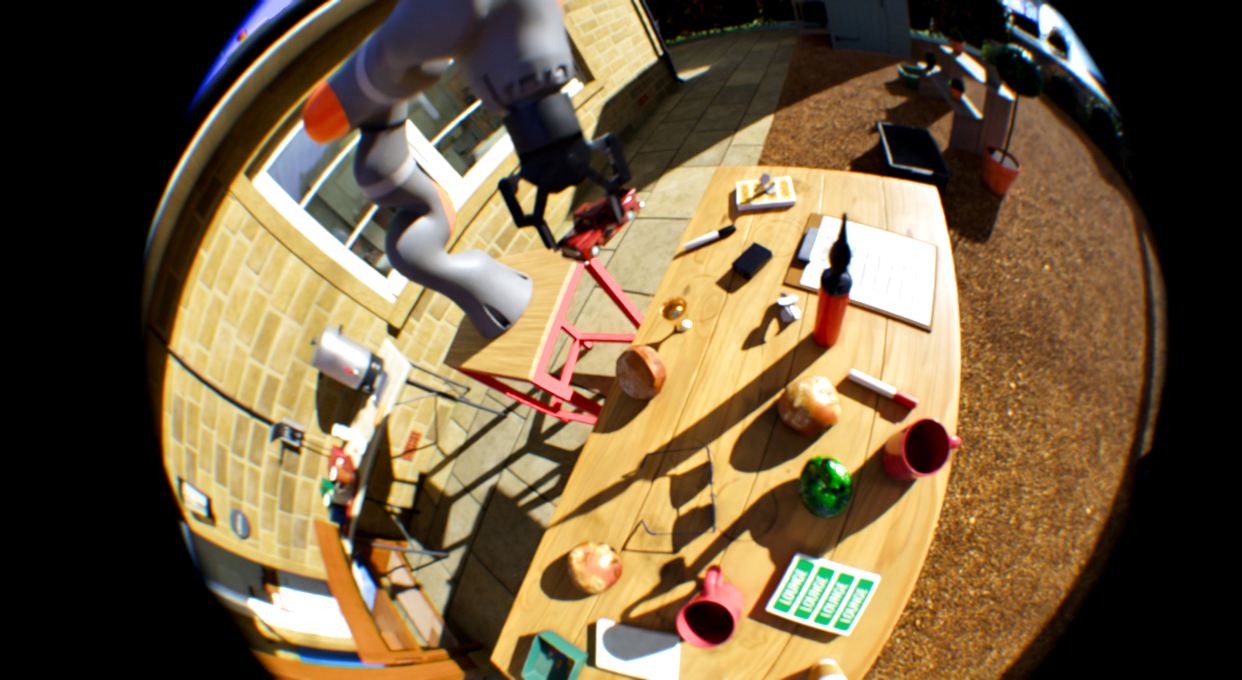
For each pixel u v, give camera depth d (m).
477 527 1.410
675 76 3.215
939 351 0.411
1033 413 0.634
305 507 0.881
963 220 1.166
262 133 0.411
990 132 1.036
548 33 0.182
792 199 0.682
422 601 1.084
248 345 0.637
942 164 1.213
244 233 0.521
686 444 0.525
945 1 1.518
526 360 0.767
